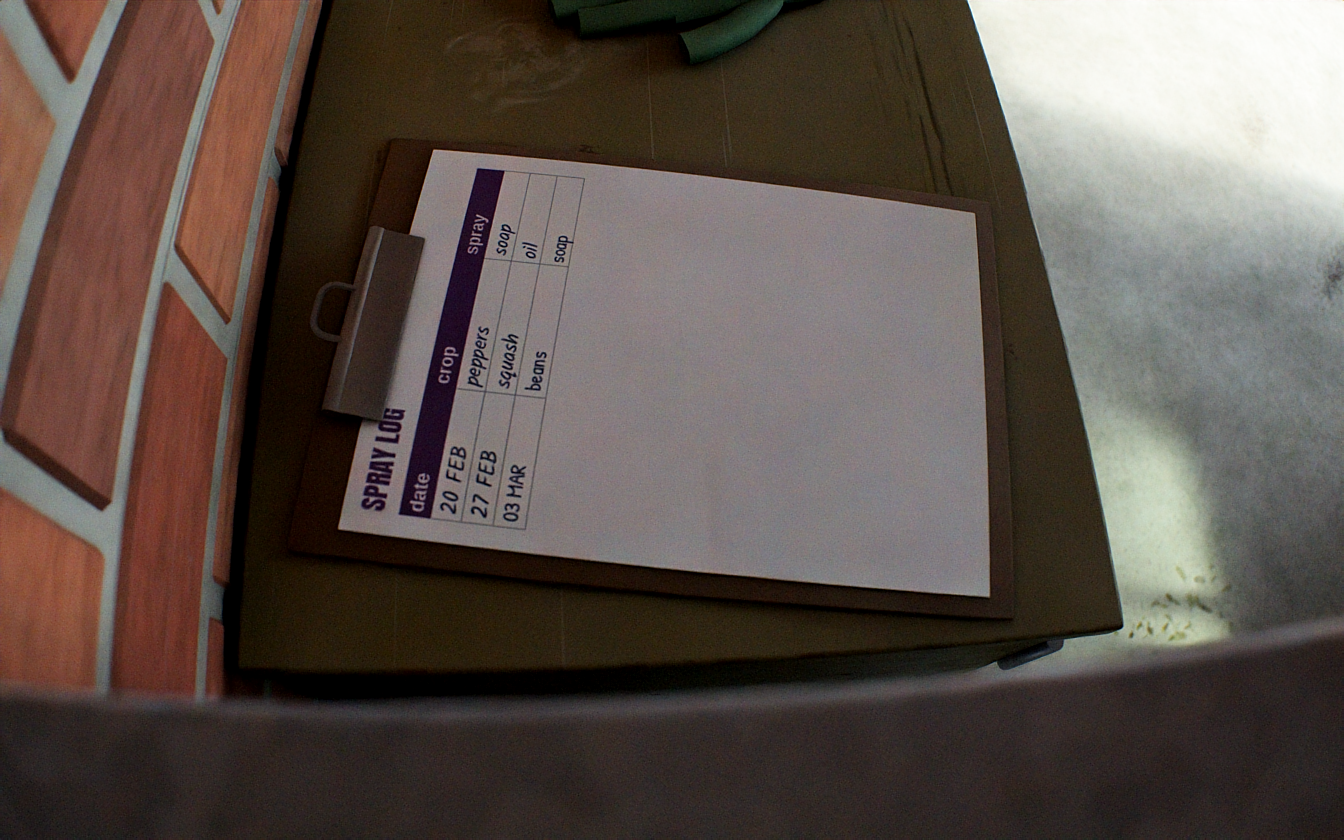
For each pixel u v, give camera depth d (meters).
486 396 0.434
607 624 0.403
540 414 0.433
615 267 0.467
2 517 0.219
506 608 0.402
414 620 0.396
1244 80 1.891
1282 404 1.556
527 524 0.413
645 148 0.504
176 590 0.338
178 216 0.354
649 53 0.532
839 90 0.533
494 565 0.405
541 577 0.405
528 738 0.120
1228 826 0.121
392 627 0.394
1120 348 1.566
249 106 0.425
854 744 0.123
